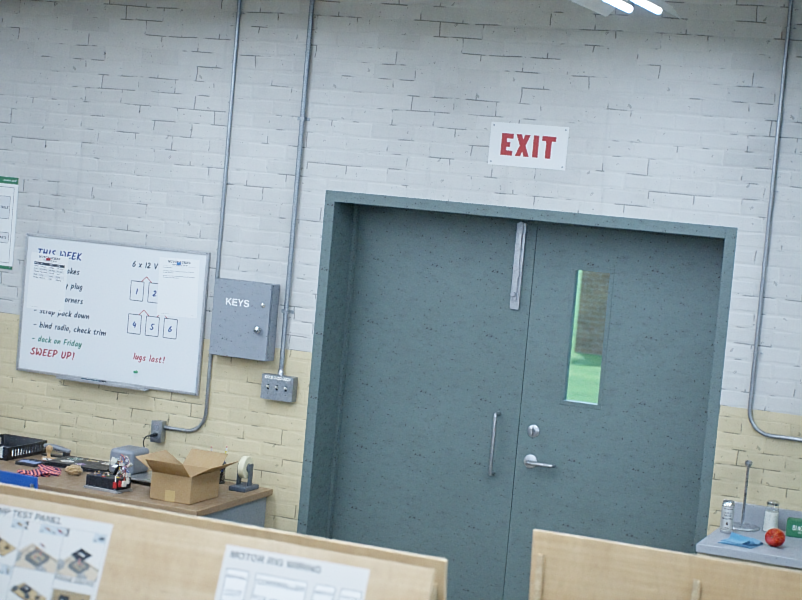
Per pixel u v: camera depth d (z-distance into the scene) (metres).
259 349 8.269
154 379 8.565
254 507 8.224
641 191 7.669
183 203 8.498
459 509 8.315
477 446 8.272
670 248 7.906
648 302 7.951
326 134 8.210
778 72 7.436
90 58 8.663
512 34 7.863
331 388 8.404
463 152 7.965
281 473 8.349
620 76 7.687
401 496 8.422
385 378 8.434
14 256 8.860
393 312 8.408
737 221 7.519
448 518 8.337
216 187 8.430
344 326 8.463
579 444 8.090
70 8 8.696
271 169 8.320
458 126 7.970
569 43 7.767
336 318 8.370
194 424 8.512
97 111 8.658
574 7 7.754
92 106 8.667
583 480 8.088
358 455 8.498
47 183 8.776
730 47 7.507
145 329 8.575
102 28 8.633
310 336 8.272
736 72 7.501
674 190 7.615
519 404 8.190
